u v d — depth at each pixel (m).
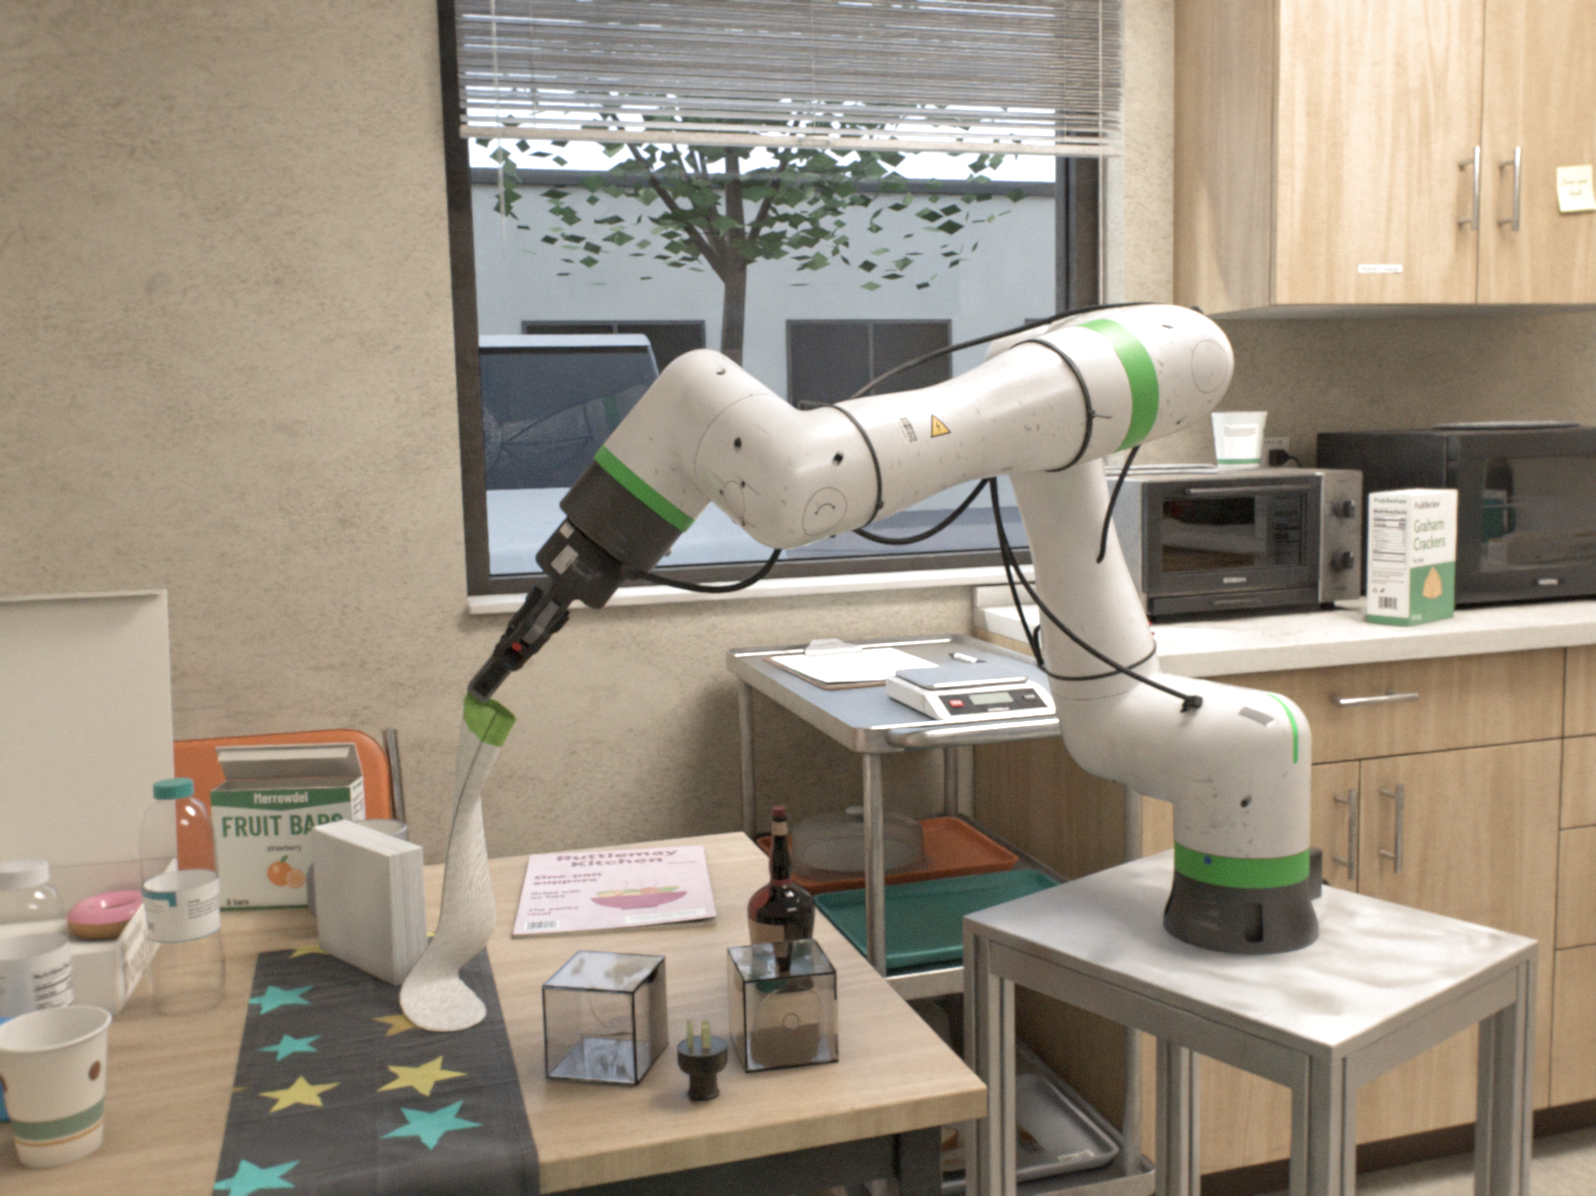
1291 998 1.338
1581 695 2.321
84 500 2.203
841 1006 1.279
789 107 2.429
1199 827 1.469
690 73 2.360
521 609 1.271
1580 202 2.546
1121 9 2.619
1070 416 1.267
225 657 2.284
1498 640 2.231
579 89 2.315
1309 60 2.368
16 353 2.156
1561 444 2.435
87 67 2.144
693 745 2.520
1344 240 2.422
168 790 1.282
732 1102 1.103
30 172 2.136
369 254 2.284
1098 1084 2.271
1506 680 2.275
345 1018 1.277
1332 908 1.576
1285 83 2.359
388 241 2.290
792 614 2.547
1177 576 2.332
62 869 1.544
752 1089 1.124
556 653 2.435
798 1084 1.130
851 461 1.157
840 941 1.438
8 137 2.123
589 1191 1.074
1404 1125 2.308
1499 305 2.549
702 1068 1.095
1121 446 1.331
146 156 2.178
